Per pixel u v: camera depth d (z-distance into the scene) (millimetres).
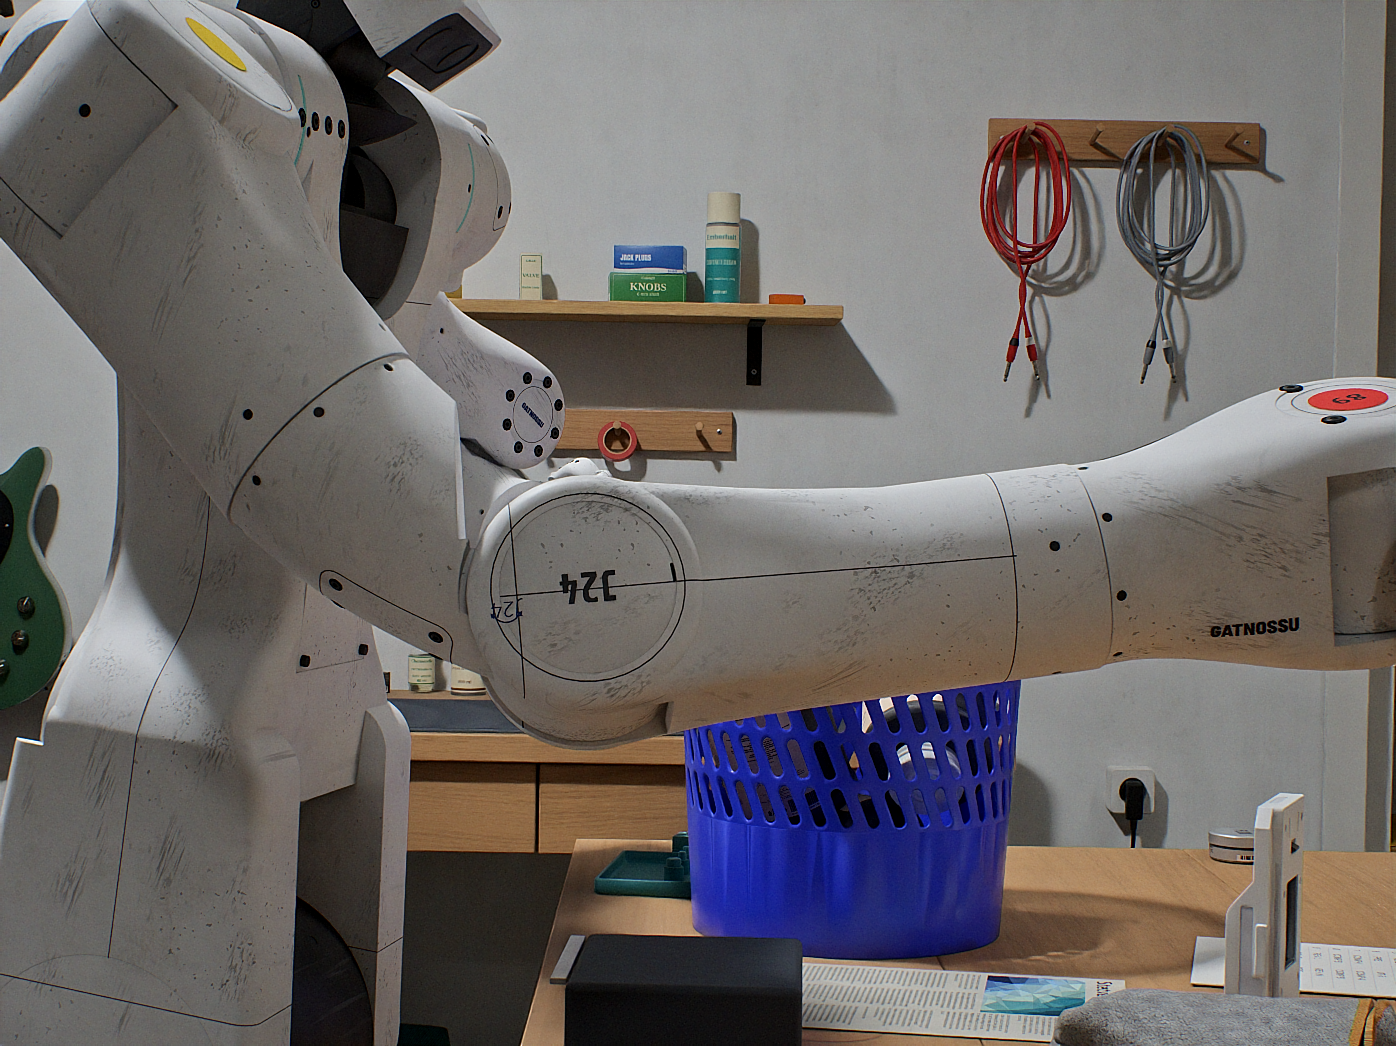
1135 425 3520
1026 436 3520
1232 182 3510
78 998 1090
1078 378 3517
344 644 1176
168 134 876
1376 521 884
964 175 3508
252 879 1070
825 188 3507
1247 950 1323
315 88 1054
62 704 1093
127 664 1100
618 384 3515
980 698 1593
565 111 3502
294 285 882
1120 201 3510
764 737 1520
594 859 1875
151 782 1079
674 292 3401
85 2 901
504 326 3511
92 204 882
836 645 861
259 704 1088
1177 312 3515
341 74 1138
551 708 852
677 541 858
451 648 877
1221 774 3536
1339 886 1813
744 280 3511
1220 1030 1184
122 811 1083
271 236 886
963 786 1529
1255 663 904
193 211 875
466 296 3510
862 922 1512
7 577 3408
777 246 3510
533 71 3500
